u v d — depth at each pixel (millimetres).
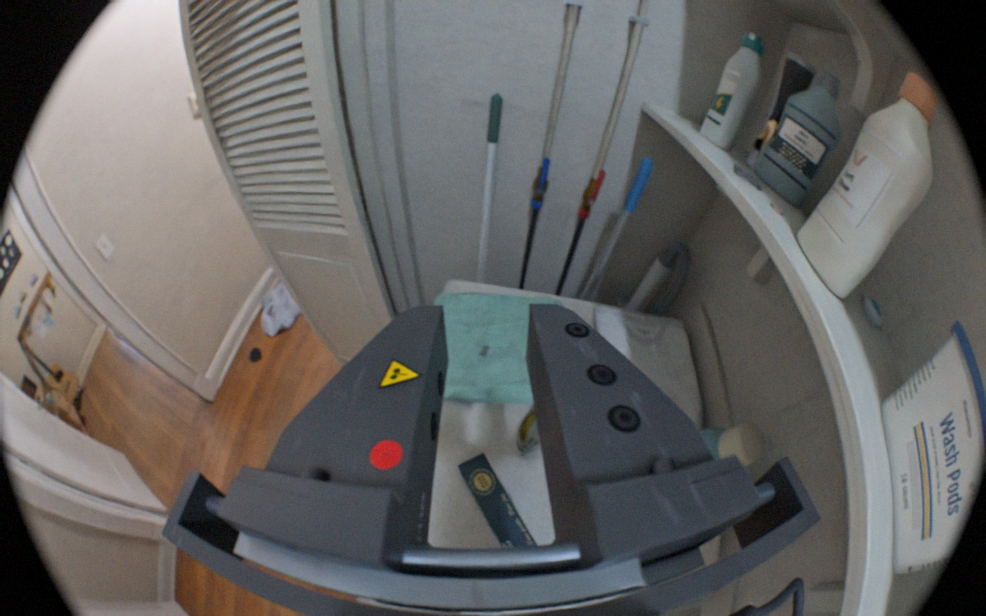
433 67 457
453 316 639
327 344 1295
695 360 636
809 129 166
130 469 749
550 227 805
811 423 269
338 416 60
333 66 318
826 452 221
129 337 625
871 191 72
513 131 581
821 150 169
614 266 884
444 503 450
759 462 366
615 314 668
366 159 585
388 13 321
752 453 263
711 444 325
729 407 488
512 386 568
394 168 644
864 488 55
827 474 205
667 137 508
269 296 1685
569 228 796
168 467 938
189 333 1071
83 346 910
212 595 608
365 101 461
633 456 52
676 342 634
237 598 669
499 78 474
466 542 415
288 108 380
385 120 532
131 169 424
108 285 467
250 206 617
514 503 460
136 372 1192
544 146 576
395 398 66
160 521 643
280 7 187
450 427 528
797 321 336
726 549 344
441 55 432
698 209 641
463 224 839
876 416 77
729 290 548
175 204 788
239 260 1414
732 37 243
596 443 55
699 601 289
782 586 183
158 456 945
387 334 88
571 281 975
